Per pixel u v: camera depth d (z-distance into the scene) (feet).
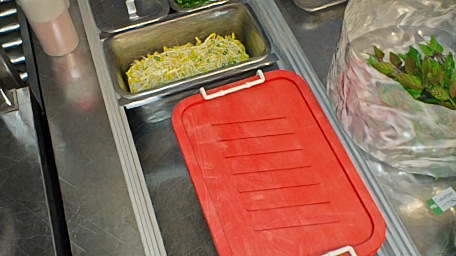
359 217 2.342
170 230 3.128
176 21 3.416
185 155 2.530
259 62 3.193
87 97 2.787
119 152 2.628
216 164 2.516
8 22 7.003
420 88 2.537
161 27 3.412
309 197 2.404
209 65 3.427
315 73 2.835
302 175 2.469
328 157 2.519
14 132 2.676
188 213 3.186
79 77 2.866
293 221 2.333
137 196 2.531
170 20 3.404
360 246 2.250
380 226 2.298
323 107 2.793
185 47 3.510
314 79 2.851
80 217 2.401
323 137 2.583
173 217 3.174
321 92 2.800
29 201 2.455
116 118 2.793
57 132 2.668
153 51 3.549
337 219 2.332
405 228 2.325
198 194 2.412
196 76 3.135
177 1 3.744
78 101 2.774
